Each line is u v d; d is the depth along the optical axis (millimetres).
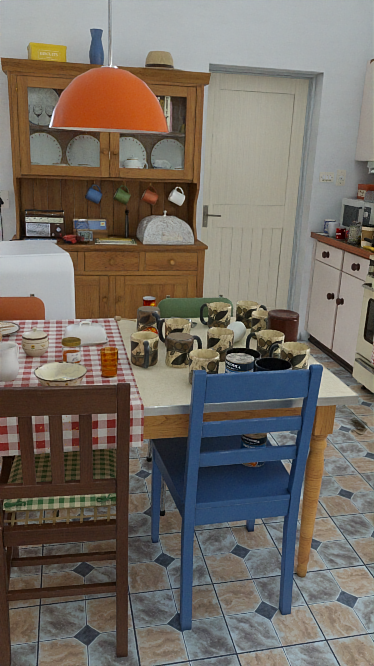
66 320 2404
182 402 1684
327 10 3953
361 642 1794
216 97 4161
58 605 1887
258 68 4032
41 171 3621
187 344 1928
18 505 1618
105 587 1647
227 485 1808
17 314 2443
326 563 2136
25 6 3566
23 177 3632
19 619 1825
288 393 1613
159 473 2112
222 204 4422
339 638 1805
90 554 1865
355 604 1945
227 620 1856
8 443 1585
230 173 4368
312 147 4304
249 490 1786
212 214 4429
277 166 4428
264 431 1655
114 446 1657
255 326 2268
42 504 1626
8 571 1776
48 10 3599
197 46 3850
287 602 1880
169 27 3777
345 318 3992
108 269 3748
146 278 3822
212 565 2100
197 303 2545
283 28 3929
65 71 3461
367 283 3501
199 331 2357
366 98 4108
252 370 1739
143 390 1757
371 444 3041
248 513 1766
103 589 1648
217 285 4633
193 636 1789
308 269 4542
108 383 1792
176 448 2019
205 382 1534
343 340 4030
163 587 1984
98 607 1886
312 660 1722
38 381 1785
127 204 4052
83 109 1632
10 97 3452
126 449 1491
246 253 4599
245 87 4182
